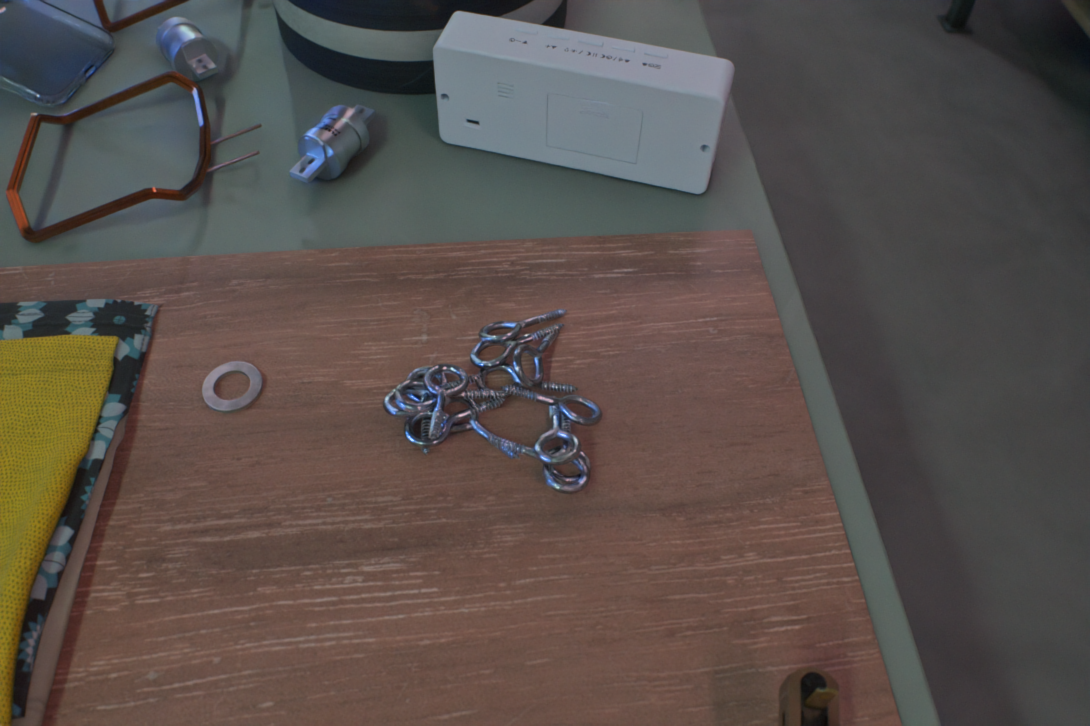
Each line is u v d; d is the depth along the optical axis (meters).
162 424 0.397
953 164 1.865
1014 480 1.410
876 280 1.660
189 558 0.360
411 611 0.349
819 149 1.880
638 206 0.491
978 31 2.175
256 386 0.407
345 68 0.538
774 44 2.107
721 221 0.486
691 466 0.391
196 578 0.355
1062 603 1.287
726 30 2.135
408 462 0.389
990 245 1.724
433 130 0.526
